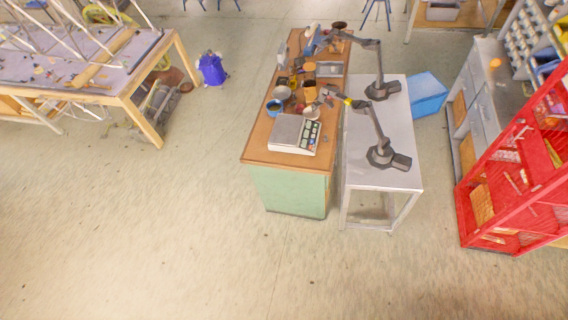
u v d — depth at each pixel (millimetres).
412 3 4155
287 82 2288
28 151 3490
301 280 2268
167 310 2239
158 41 3114
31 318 2310
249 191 2816
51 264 2572
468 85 2536
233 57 4246
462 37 3954
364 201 2622
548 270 2129
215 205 2761
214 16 5082
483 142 2116
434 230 2396
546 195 1464
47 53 2944
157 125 3255
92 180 3109
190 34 4788
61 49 3242
